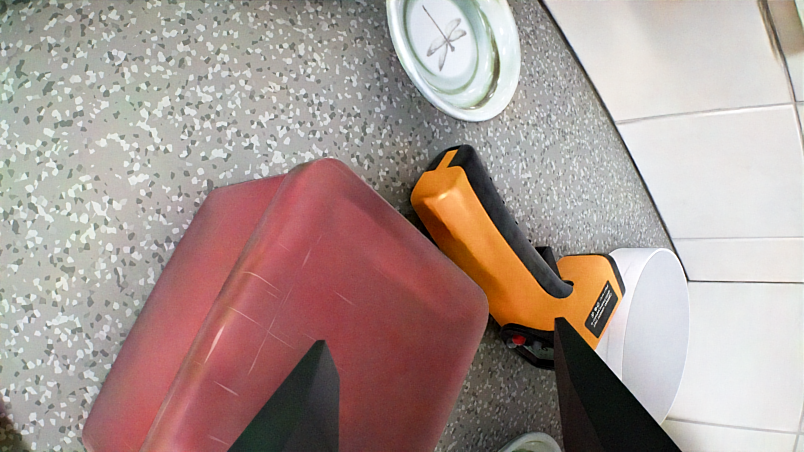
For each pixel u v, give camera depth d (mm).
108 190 180
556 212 365
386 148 267
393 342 170
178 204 199
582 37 371
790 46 280
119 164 183
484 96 293
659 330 398
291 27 231
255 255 141
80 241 173
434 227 270
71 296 171
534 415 349
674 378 427
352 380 160
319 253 153
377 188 263
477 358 310
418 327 177
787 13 263
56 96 166
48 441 161
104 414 159
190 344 143
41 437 159
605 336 363
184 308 159
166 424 124
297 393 83
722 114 358
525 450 323
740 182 400
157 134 193
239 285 138
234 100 214
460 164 263
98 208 178
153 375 148
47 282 165
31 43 157
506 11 297
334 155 247
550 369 335
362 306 162
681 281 431
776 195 388
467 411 305
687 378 477
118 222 183
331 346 155
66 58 167
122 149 184
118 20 179
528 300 287
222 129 211
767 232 426
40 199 163
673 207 469
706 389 456
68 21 166
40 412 160
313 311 151
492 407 320
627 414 67
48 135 164
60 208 168
